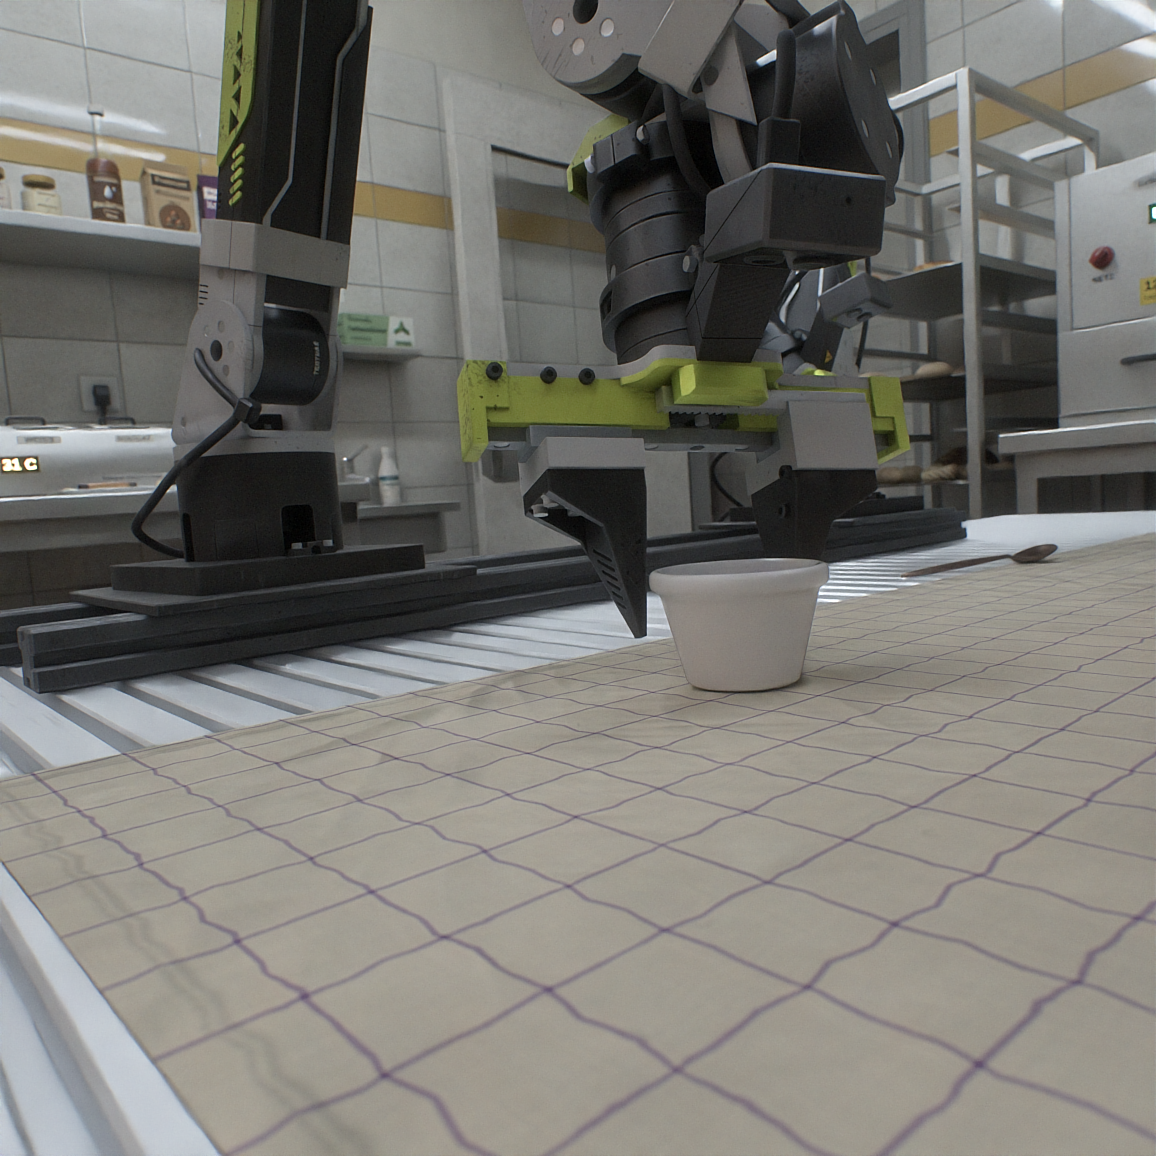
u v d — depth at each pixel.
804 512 0.356
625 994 0.134
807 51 0.316
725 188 0.291
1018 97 1.896
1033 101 1.939
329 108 0.508
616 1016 0.128
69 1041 0.135
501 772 0.248
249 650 0.484
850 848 0.181
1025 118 2.323
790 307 0.928
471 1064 0.120
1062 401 1.859
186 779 0.263
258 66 0.473
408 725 0.309
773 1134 0.103
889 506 0.897
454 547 2.919
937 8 2.464
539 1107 0.110
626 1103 0.110
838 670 0.350
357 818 0.219
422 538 2.498
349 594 0.520
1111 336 1.777
